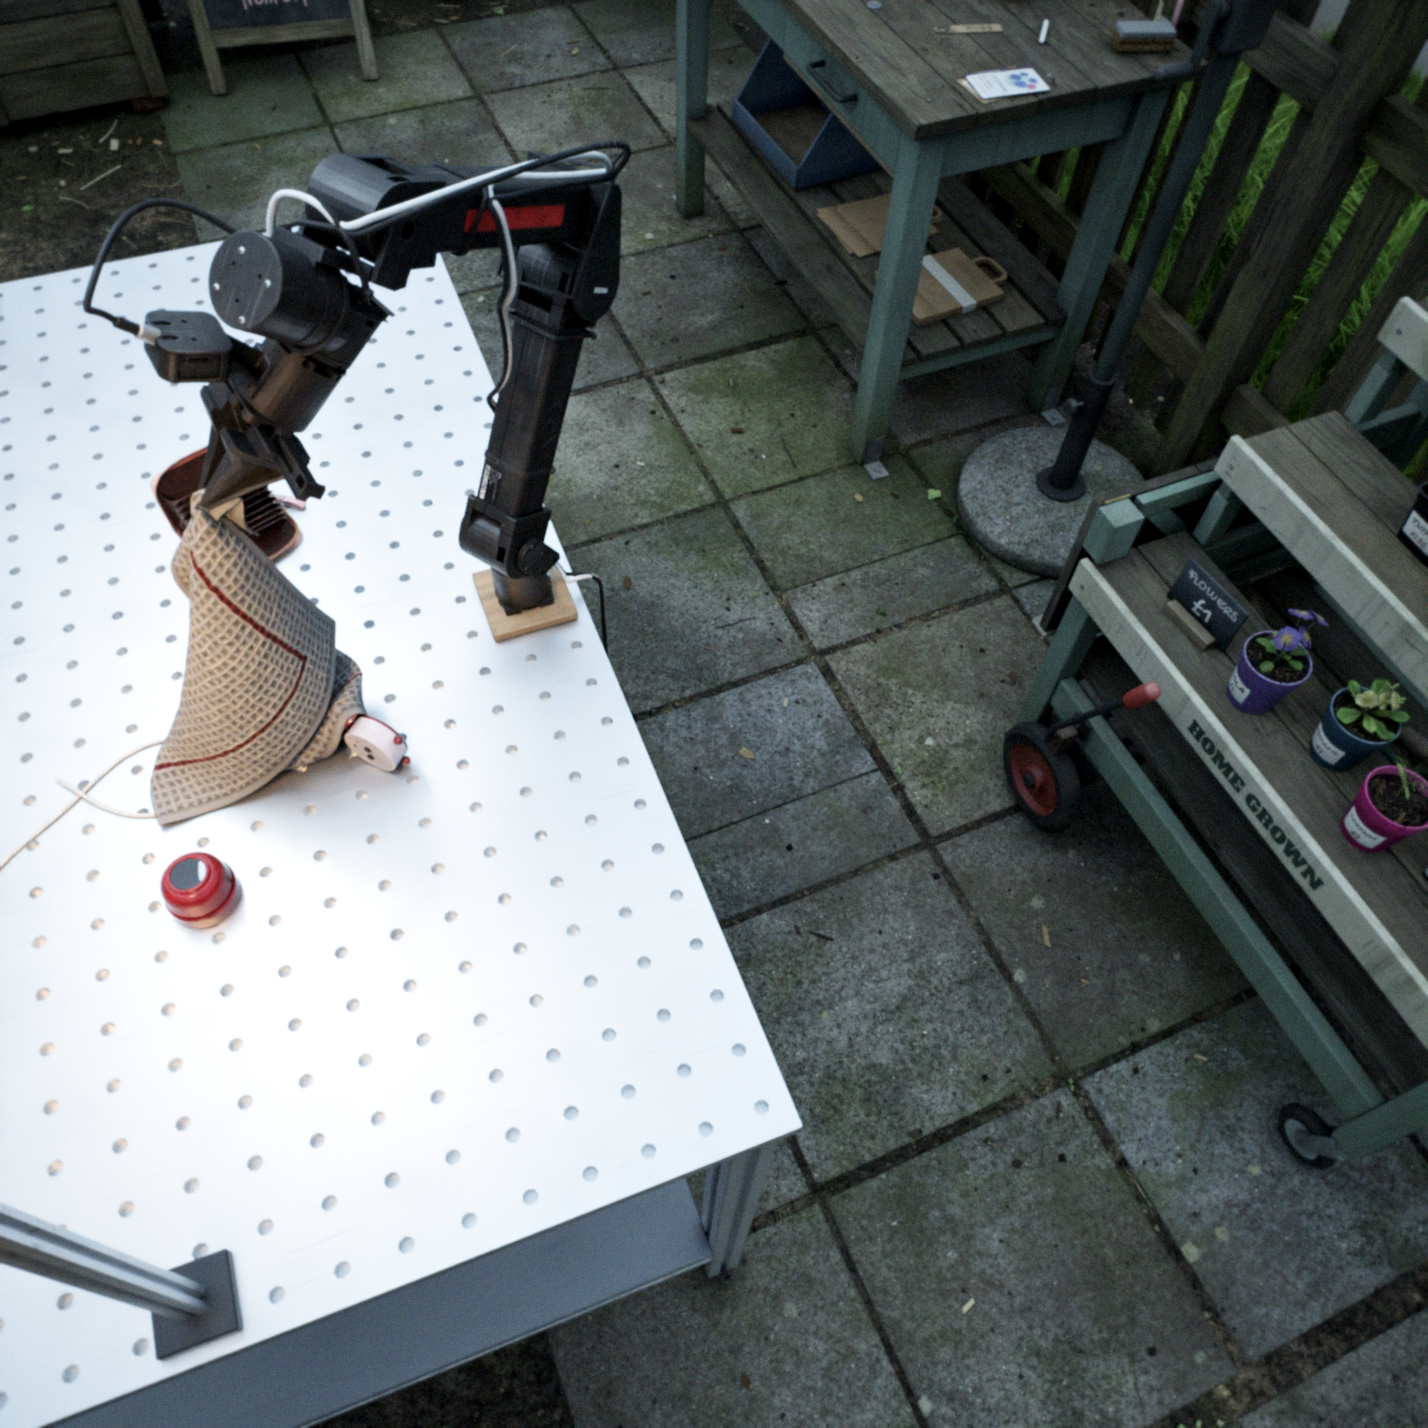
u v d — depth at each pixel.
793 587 2.347
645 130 3.289
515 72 3.444
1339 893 1.430
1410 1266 1.655
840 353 2.762
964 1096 1.778
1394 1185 1.718
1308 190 1.926
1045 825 1.991
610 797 1.111
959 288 2.447
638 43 3.573
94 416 1.387
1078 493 2.410
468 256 2.933
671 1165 0.923
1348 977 1.612
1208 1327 1.605
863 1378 1.558
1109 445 2.613
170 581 1.246
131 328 0.724
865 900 1.958
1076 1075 1.803
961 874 1.990
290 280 0.720
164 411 1.395
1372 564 1.507
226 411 0.830
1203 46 1.652
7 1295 0.855
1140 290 2.012
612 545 2.393
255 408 0.807
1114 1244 1.663
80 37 3.059
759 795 2.068
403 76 3.420
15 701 1.153
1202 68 2.004
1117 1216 1.684
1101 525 1.669
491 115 3.321
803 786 2.081
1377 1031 1.569
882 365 2.319
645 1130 0.937
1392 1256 1.662
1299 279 2.079
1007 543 2.363
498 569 1.126
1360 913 1.407
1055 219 2.607
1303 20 1.914
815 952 1.902
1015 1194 1.698
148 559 1.263
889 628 2.295
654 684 2.196
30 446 1.355
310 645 1.039
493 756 1.134
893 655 2.252
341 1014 0.984
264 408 0.807
